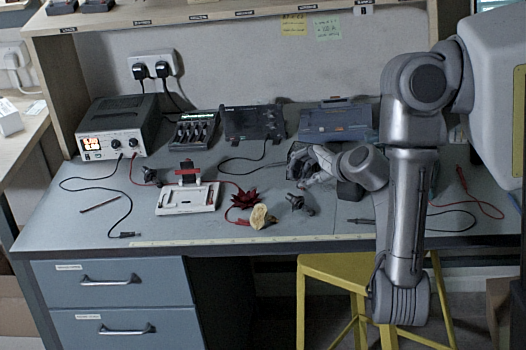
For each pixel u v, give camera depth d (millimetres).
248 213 2029
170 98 2479
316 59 2408
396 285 1424
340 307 2829
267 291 2923
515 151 1365
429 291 1424
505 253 2698
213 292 2265
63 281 2101
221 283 2358
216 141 2355
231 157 2267
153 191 2183
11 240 2220
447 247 1899
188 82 2512
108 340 2200
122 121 2329
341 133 2225
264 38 2394
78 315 2162
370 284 1469
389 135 1373
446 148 2135
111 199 2171
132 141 2284
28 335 2675
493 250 2699
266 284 2910
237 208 2054
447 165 2068
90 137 2312
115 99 2457
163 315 2117
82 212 2146
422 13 2282
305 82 2455
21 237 2097
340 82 2438
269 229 1959
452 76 1346
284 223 1970
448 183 2002
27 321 2637
